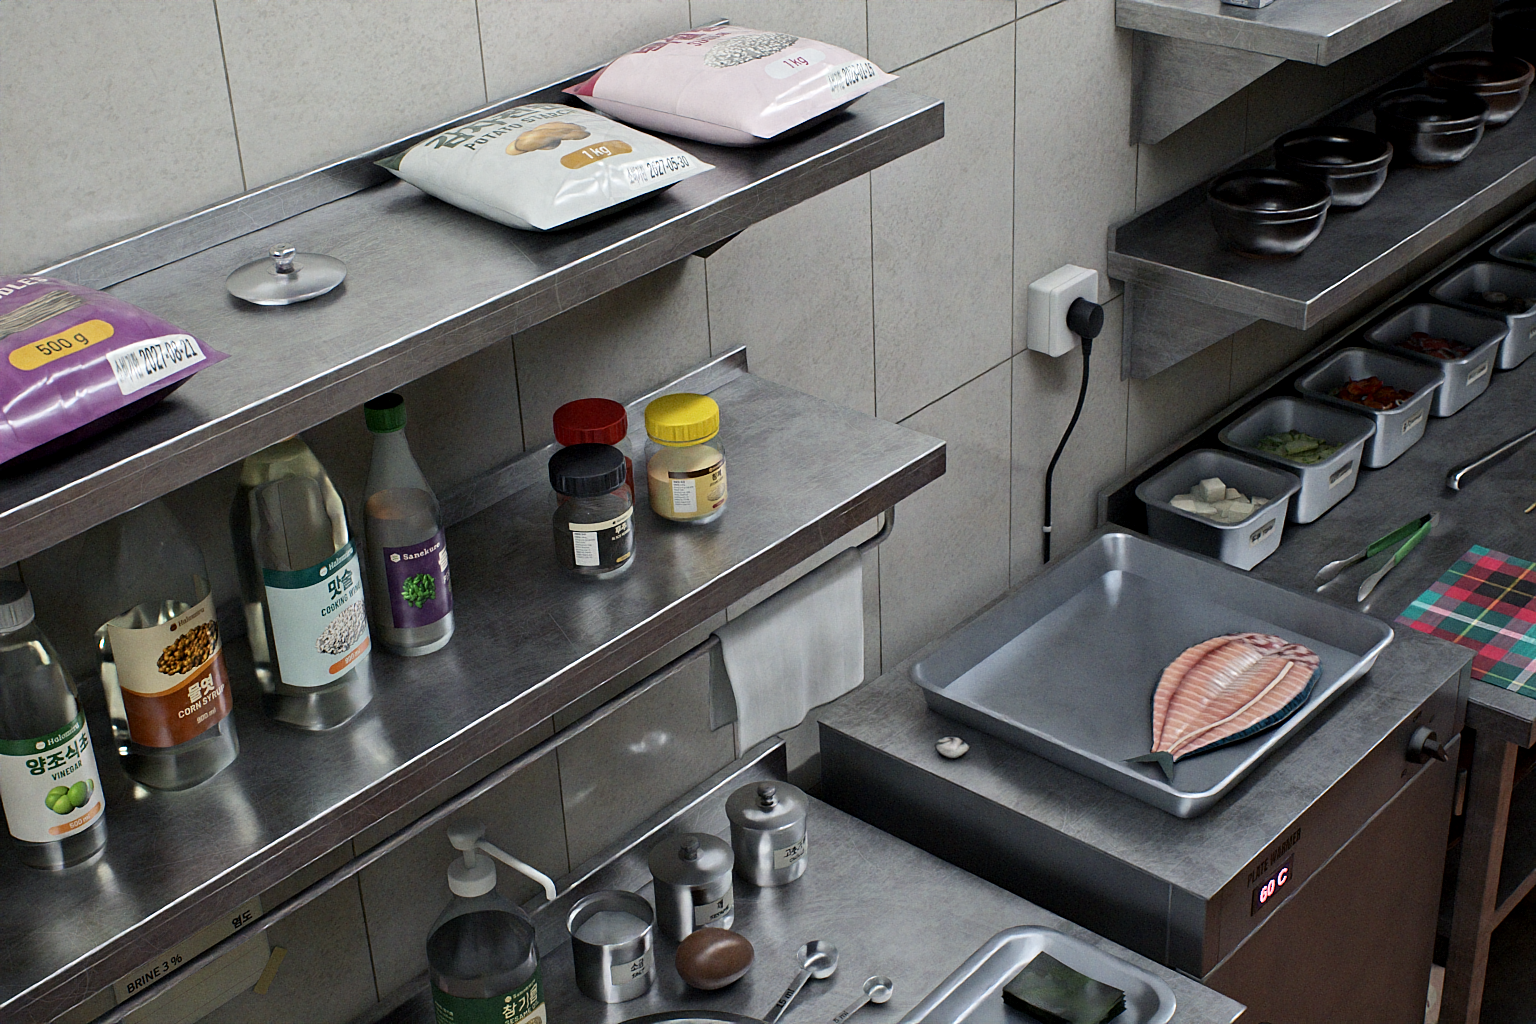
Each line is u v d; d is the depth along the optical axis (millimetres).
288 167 1758
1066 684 2520
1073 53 2532
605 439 1935
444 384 1953
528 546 1958
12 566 1677
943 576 2653
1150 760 2373
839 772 2496
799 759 2540
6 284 1485
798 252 2267
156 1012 1915
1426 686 2486
